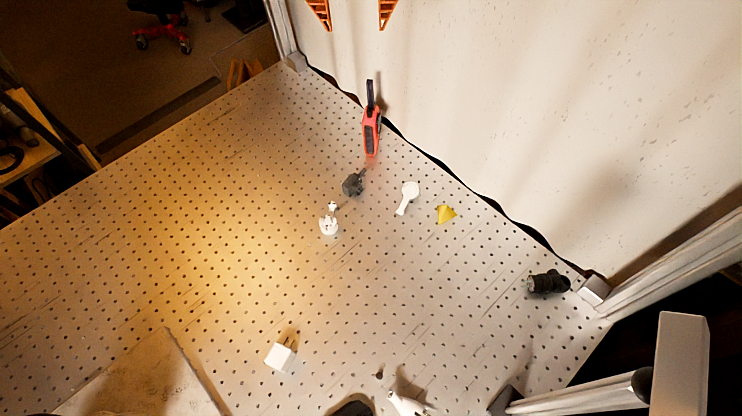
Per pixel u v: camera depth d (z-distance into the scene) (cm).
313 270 77.8
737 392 105.1
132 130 194.2
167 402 65.2
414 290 74.9
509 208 80.1
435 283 75.4
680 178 48.8
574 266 115.5
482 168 77.9
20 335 73.7
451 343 69.7
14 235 85.0
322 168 90.4
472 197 84.8
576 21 46.8
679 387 25.0
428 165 89.5
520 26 52.3
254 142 95.2
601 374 116.4
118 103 205.7
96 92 210.6
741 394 104.3
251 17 233.5
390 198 85.5
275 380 67.8
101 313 75.2
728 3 35.9
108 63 222.3
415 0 63.1
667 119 45.9
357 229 82.0
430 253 78.6
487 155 74.1
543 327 70.4
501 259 77.3
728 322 69.9
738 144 41.7
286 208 85.3
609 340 122.2
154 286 77.5
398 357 68.9
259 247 80.9
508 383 66.1
